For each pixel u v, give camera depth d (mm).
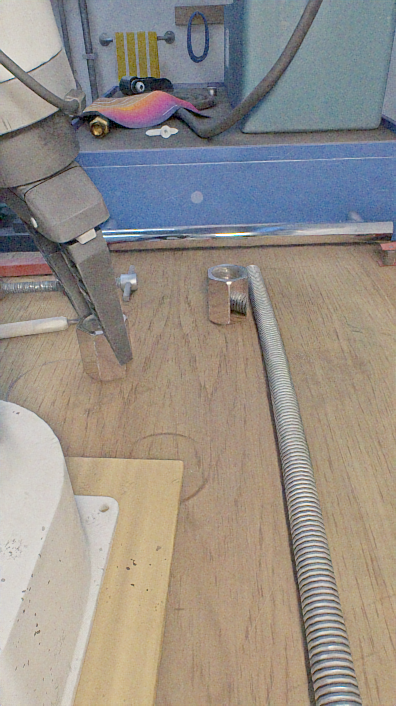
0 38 211
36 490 189
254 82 632
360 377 381
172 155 568
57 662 185
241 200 598
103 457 320
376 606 235
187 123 708
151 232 561
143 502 275
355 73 627
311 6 536
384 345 417
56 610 183
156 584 235
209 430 338
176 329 449
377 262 552
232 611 235
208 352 416
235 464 312
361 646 220
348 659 202
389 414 345
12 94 225
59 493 188
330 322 450
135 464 299
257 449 322
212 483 299
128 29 2242
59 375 396
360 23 597
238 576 249
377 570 250
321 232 558
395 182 587
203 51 2292
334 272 536
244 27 603
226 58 941
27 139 247
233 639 224
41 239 334
